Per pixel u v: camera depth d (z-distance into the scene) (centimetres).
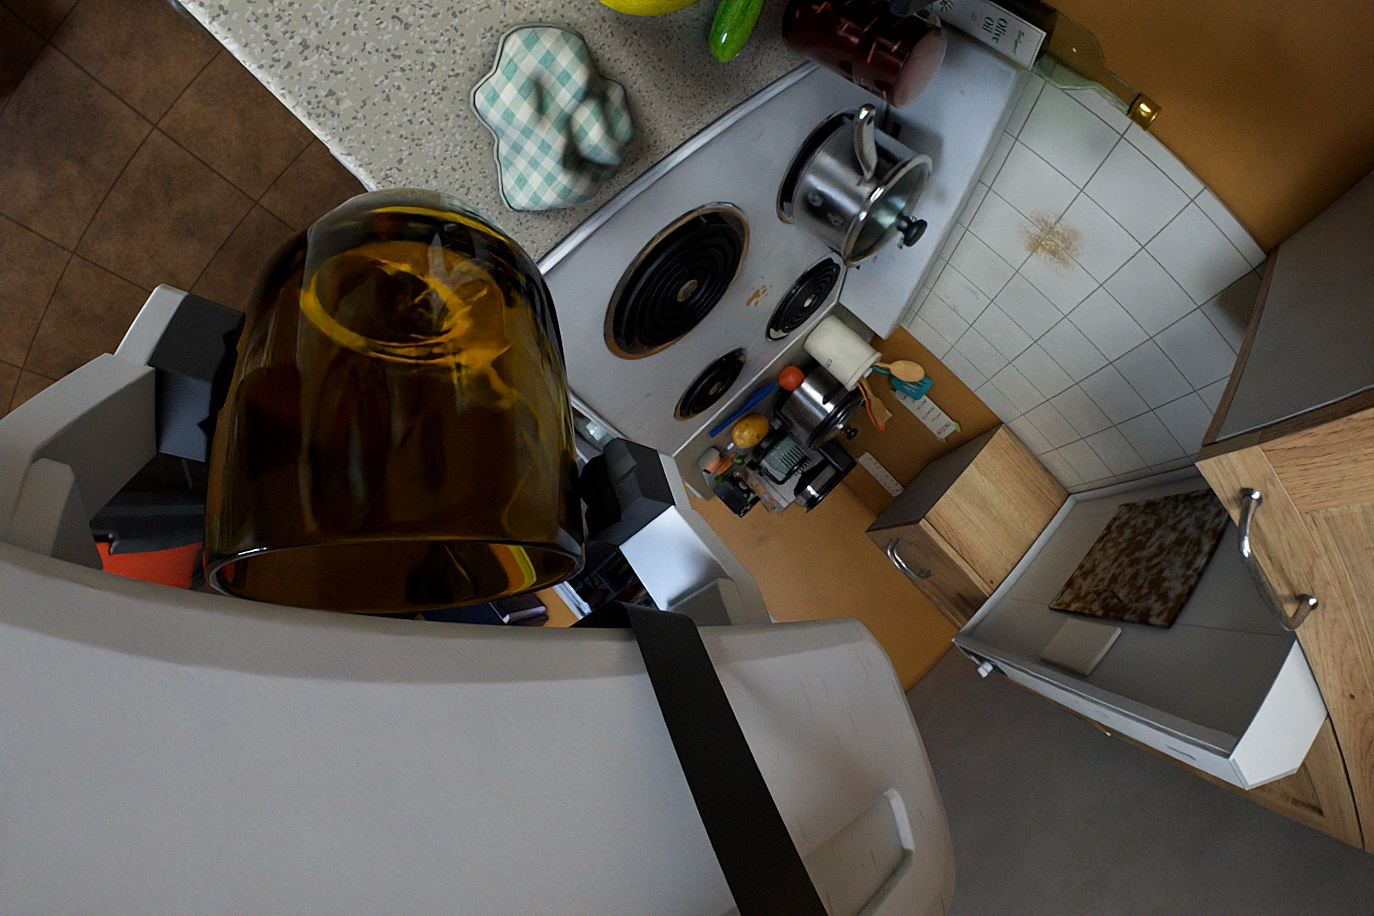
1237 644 30.6
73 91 26.4
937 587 129.7
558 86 23.5
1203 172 30.0
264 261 86.1
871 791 7.4
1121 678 45.1
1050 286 63.1
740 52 29.5
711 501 289.9
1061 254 56.7
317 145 77.0
